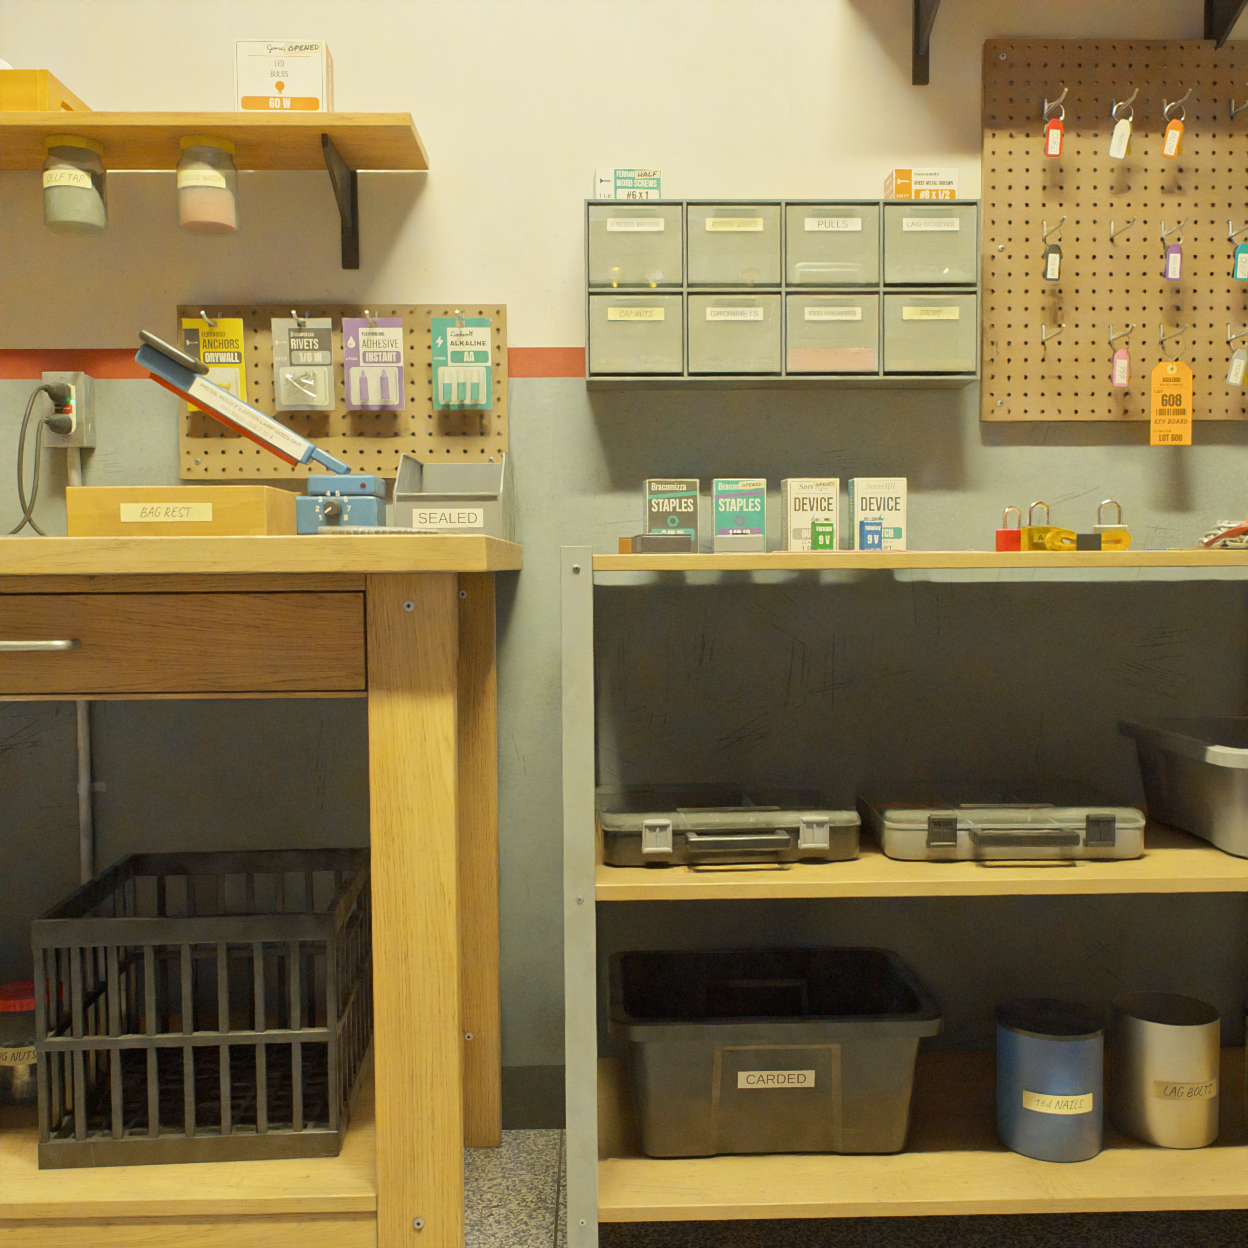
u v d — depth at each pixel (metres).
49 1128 1.384
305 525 1.524
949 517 1.884
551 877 1.895
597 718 1.885
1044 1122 1.544
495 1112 1.848
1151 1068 1.583
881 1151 1.563
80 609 1.282
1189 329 1.855
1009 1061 1.574
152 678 1.287
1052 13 1.852
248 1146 1.395
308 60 1.698
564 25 1.835
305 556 1.244
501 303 1.852
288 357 1.791
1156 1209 1.463
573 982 1.427
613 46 1.839
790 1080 1.550
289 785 1.878
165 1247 1.319
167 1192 1.328
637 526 1.873
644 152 1.847
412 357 1.828
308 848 1.884
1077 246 1.845
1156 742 1.663
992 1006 1.922
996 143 1.835
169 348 1.519
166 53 1.823
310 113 1.637
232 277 1.841
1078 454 1.885
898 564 1.418
